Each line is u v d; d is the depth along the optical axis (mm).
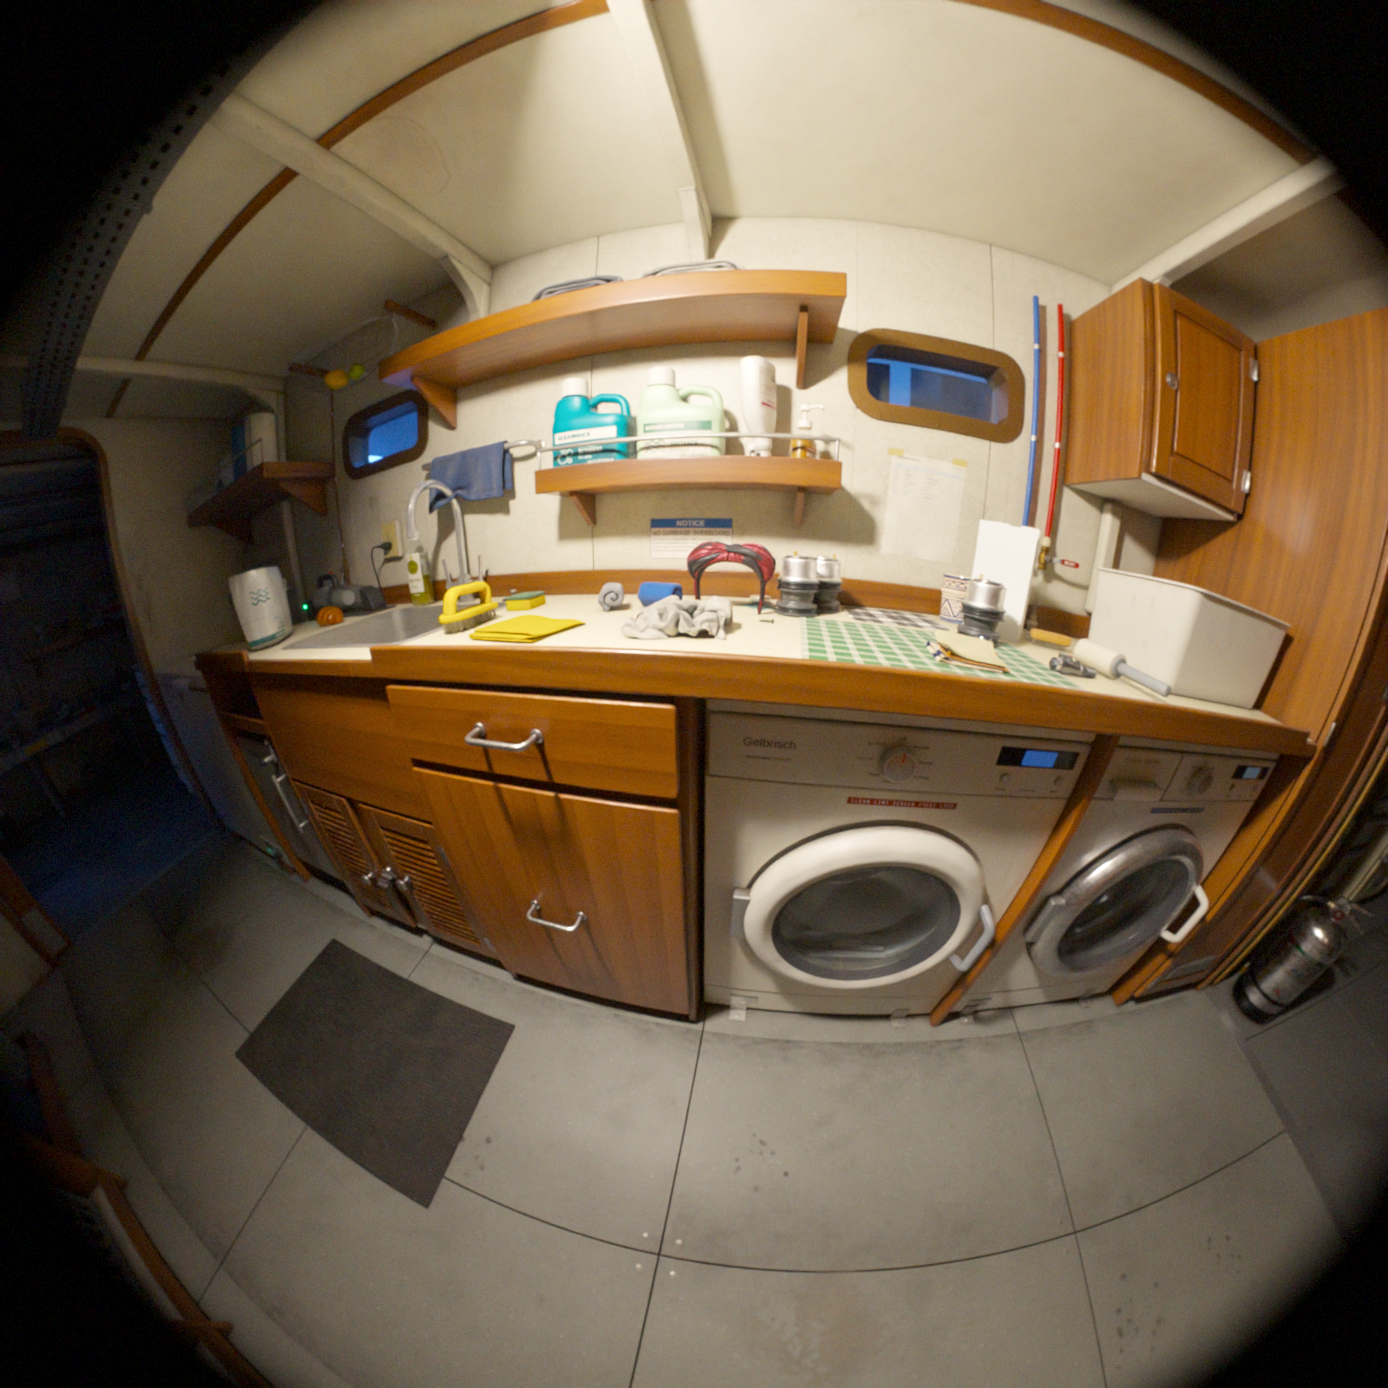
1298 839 387
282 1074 468
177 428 627
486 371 772
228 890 879
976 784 521
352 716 590
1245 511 433
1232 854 486
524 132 267
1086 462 644
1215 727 353
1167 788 469
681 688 456
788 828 602
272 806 882
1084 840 539
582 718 491
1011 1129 517
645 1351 206
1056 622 892
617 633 626
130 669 1359
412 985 813
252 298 371
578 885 637
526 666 472
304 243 313
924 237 533
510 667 476
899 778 511
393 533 1029
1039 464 742
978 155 268
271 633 667
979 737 491
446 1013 770
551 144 310
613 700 481
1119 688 490
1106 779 482
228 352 497
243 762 818
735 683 444
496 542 1039
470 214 445
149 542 671
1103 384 519
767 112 271
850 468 846
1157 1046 555
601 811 552
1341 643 254
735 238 608
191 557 881
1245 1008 496
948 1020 803
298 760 695
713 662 438
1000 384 700
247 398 786
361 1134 437
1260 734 335
